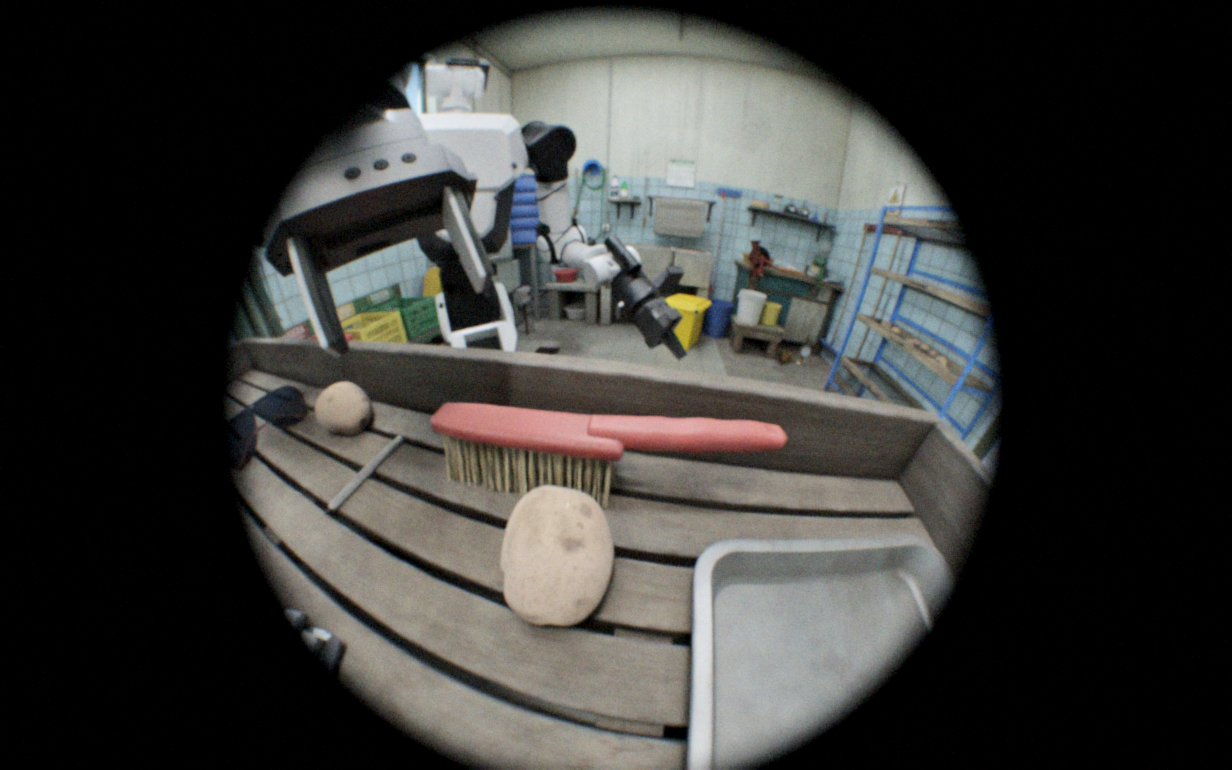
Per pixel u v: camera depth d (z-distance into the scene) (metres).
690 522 0.202
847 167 1.857
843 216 2.086
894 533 0.172
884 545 0.139
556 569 0.124
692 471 0.247
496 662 0.115
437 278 1.672
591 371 0.234
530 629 0.134
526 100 2.134
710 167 2.308
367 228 0.112
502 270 2.078
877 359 1.734
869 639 0.109
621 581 0.164
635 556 0.192
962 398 0.939
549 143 0.470
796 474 0.240
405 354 0.266
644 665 0.120
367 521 0.176
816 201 2.210
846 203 1.998
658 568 0.172
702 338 2.798
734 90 1.782
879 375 1.710
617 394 0.241
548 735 0.086
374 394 0.319
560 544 0.133
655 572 0.169
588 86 1.996
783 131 1.903
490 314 0.627
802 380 2.151
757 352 2.587
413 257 1.715
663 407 0.239
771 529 0.193
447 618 0.131
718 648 0.124
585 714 0.167
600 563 0.135
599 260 0.552
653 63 1.764
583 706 0.101
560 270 3.007
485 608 0.141
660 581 0.164
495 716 0.091
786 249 2.588
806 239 2.465
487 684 0.179
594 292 2.844
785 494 0.221
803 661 0.109
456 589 0.148
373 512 0.184
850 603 0.132
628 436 0.187
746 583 0.157
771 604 0.143
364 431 0.267
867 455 0.222
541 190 0.587
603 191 2.657
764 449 0.180
